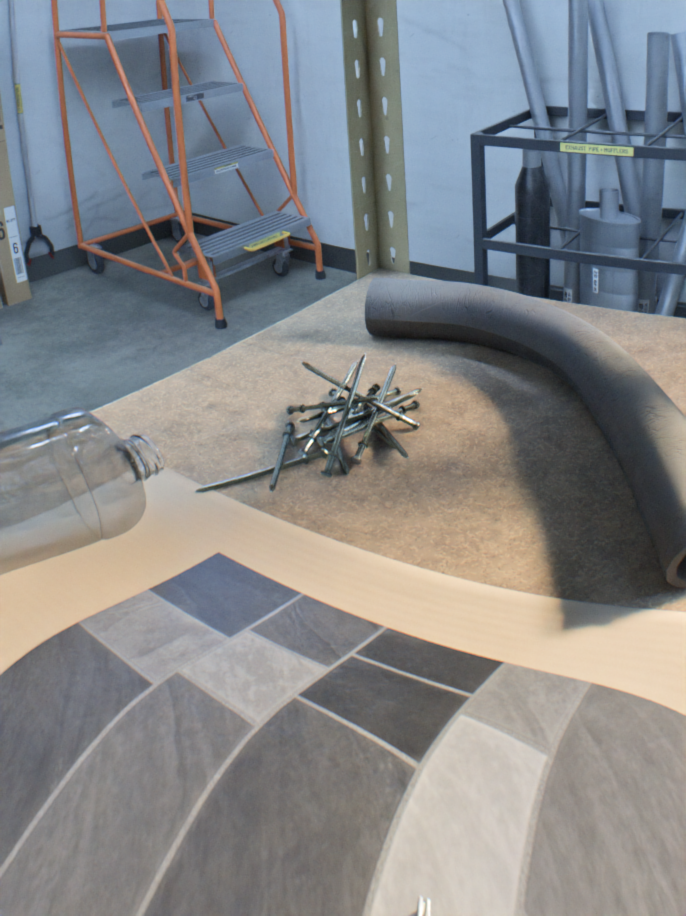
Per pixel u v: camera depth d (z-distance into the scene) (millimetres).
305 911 170
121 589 305
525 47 2503
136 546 351
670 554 292
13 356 2274
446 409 523
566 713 216
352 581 335
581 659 250
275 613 301
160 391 549
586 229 2173
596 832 180
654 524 325
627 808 184
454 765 198
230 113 3420
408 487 429
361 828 182
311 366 492
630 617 277
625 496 394
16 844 188
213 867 178
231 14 3366
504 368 578
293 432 497
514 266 2705
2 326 2498
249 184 3394
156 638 266
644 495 352
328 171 3137
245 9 3317
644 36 2395
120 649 252
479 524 385
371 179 801
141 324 2617
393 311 628
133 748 205
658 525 320
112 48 2803
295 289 2953
